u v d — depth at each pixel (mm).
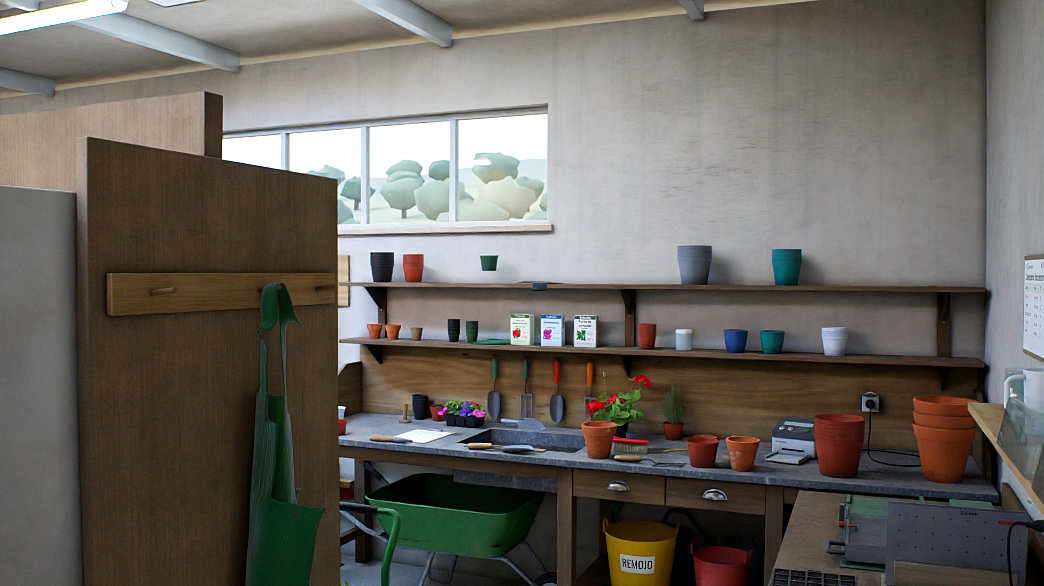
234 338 1893
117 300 1569
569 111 4480
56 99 5949
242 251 1914
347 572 4779
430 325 4821
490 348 4425
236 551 1900
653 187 4317
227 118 5350
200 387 1795
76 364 1544
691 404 4240
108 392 1571
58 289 1507
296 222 2096
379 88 4919
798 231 4051
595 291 4446
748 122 4130
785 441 3774
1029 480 1402
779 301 4092
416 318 4854
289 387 2076
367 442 4114
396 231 4859
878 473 3442
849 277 3967
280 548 1875
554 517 4558
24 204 1441
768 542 3425
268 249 1998
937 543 2195
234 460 1894
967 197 3765
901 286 3758
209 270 1817
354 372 4895
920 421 3298
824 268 4009
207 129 1855
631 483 3646
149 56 5358
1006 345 3146
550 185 4529
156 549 1680
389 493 4452
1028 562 2419
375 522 4989
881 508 3019
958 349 3792
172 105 1880
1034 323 2571
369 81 4944
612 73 4386
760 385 4109
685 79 4243
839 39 3959
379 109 4921
